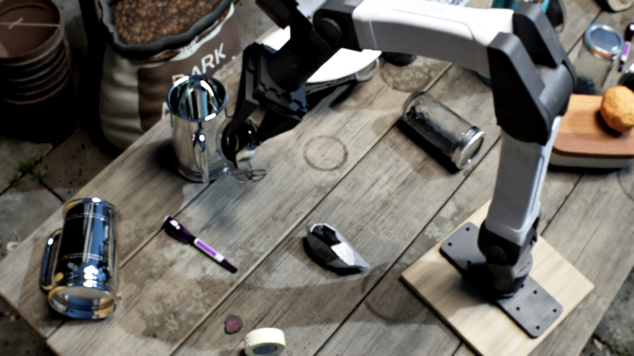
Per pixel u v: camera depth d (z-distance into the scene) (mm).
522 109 823
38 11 2064
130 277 1151
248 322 1119
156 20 1890
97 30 2146
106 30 1854
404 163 1282
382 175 1268
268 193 1241
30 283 1138
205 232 1199
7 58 1904
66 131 2249
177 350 1093
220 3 1913
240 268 1167
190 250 1181
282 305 1136
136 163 1265
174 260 1170
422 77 1387
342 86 1368
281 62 1031
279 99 1045
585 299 1154
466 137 1229
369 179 1263
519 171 927
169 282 1150
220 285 1150
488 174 1276
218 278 1156
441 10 862
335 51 1006
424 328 1122
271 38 1281
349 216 1223
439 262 1167
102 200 1125
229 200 1232
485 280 1129
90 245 1073
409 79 1383
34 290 1132
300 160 1278
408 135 1314
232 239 1194
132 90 1951
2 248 2047
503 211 995
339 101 1350
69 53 2109
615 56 1270
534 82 806
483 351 1089
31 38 2133
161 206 1221
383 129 1319
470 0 1506
